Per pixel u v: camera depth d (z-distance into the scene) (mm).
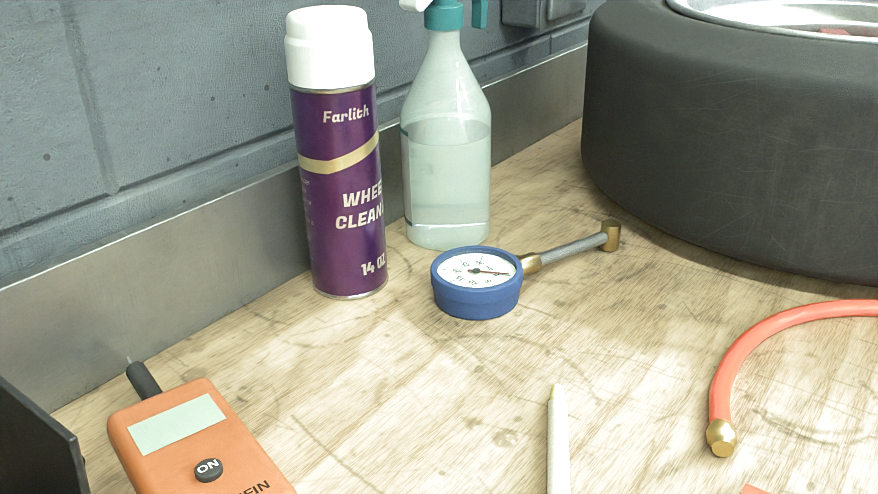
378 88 710
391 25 700
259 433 470
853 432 458
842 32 819
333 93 527
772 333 541
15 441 254
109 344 513
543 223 724
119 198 524
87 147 495
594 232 704
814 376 506
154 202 548
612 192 705
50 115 470
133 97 512
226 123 580
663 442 454
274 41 595
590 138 744
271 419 482
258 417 484
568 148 904
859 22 827
